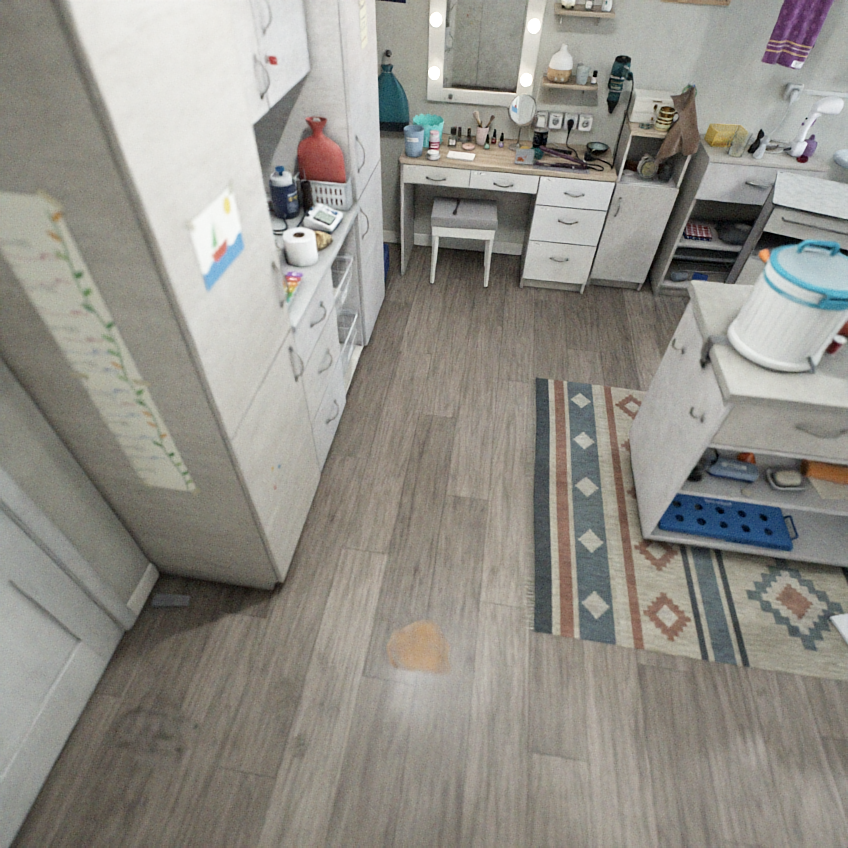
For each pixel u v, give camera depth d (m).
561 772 1.670
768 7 2.655
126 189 0.907
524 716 1.776
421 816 1.585
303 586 2.066
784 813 1.613
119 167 0.884
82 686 1.735
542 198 3.059
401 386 2.848
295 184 2.150
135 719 1.740
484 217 3.196
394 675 1.853
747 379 1.576
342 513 2.297
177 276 1.055
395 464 2.487
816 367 1.622
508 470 2.480
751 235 2.868
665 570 2.148
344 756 1.684
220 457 1.445
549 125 3.139
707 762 1.699
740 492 1.917
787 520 2.194
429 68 3.032
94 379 1.282
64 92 0.803
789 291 1.460
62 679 1.637
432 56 2.987
